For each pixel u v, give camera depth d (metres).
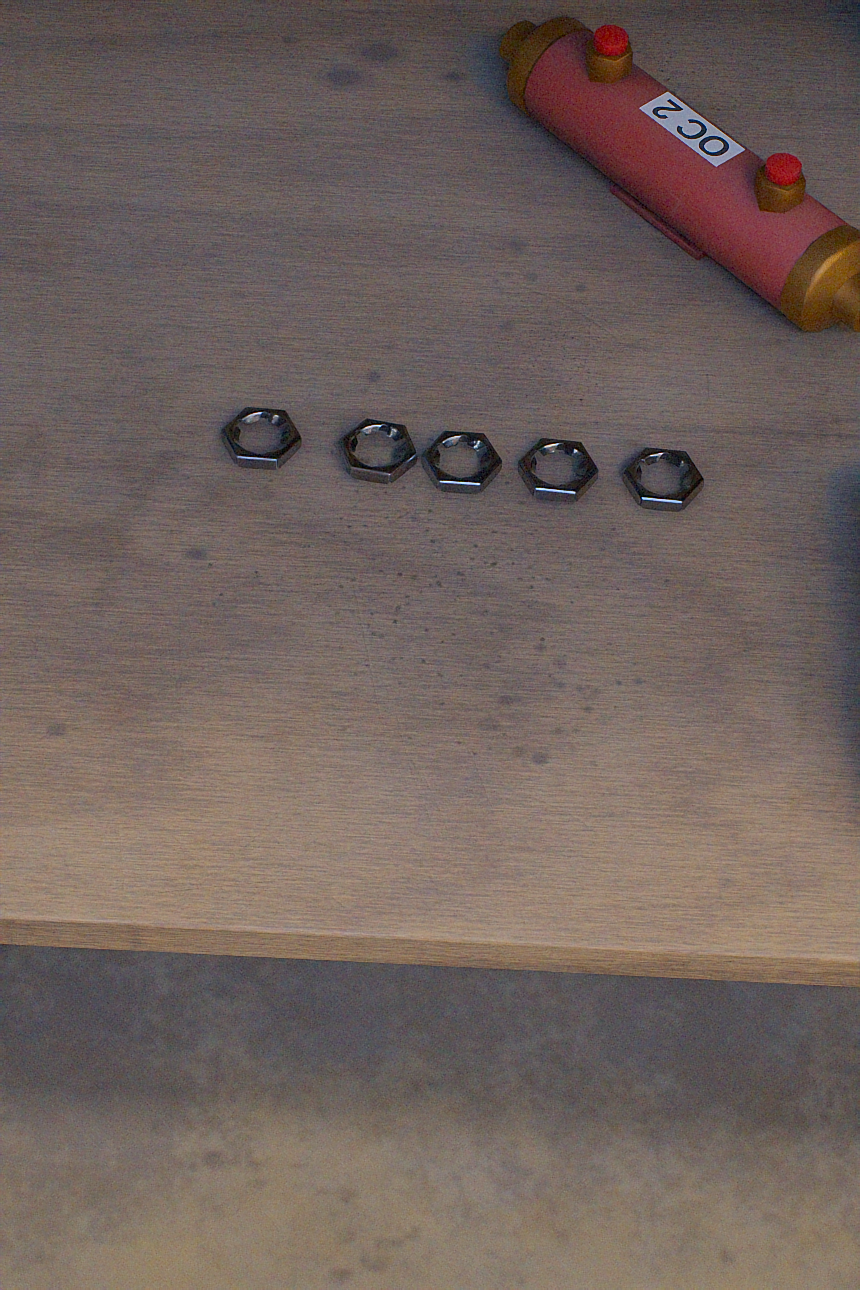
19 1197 1.166
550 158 1.285
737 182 1.208
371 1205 1.168
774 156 1.190
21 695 1.082
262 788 1.057
